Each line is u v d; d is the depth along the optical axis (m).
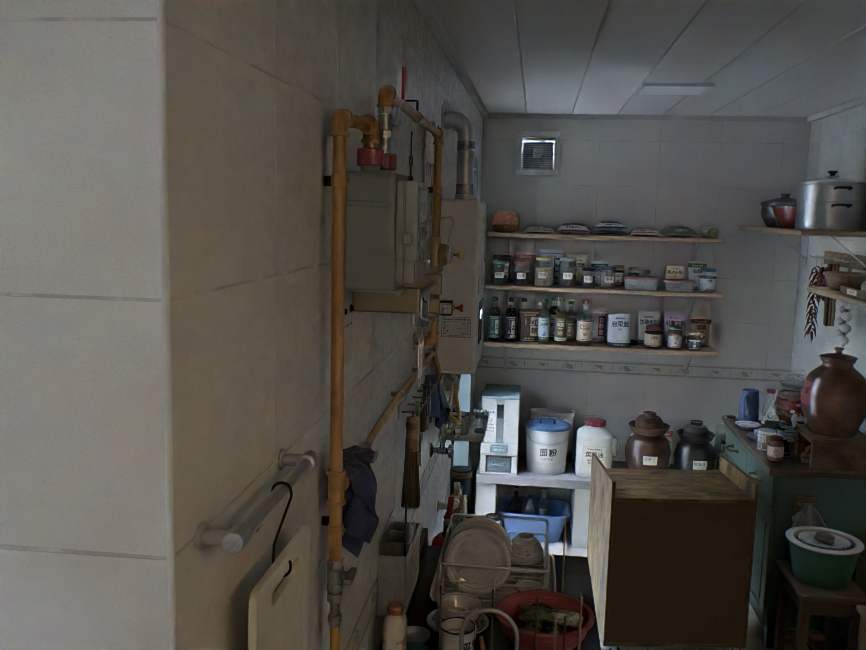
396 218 1.400
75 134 0.773
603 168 4.787
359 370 1.669
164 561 0.818
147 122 0.763
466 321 2.793
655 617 3.506
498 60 3.128
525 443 5.051
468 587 2.383
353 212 1.403
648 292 4.561
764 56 2.921
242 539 0.867
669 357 4.881
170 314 0.784
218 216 0.901
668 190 4.760
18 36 0.767
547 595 2.255
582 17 2.410
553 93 3.950
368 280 1.415
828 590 3.224
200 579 0.893
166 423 0.795
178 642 0.842
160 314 0.786
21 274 0.798
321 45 1.286
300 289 1.226
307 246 1.255
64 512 0.825
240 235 0.970
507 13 2.385
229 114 0.921
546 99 4.164
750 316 4.796
